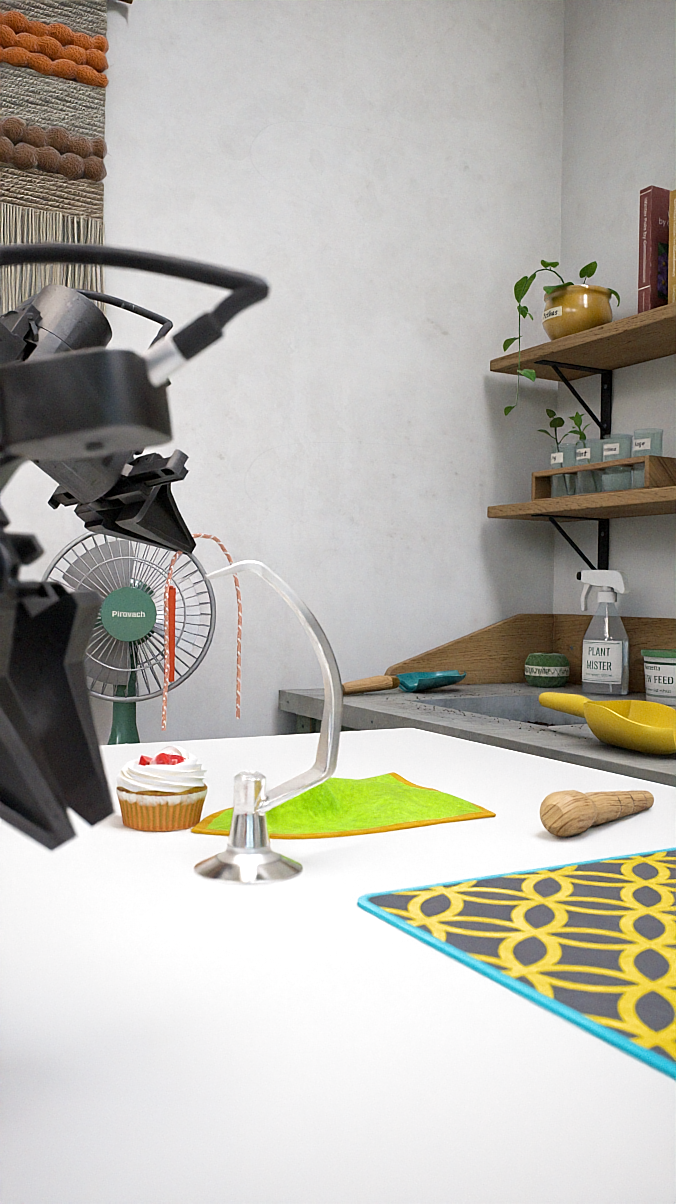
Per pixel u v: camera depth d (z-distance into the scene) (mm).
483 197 1963
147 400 326
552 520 1870
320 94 1791
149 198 1648
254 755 1059
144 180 1643
